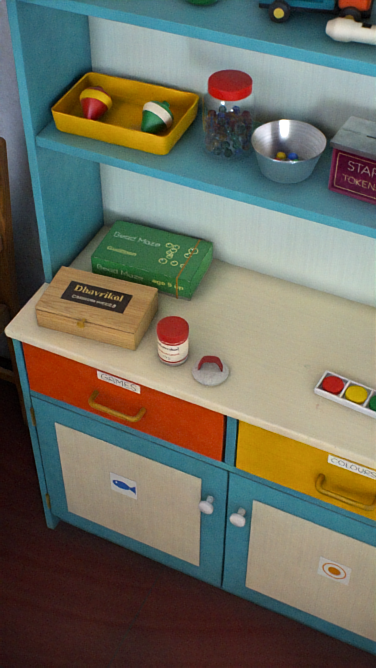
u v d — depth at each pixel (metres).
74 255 1.772
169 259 1.697
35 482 2.209
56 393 1.729
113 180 1.761
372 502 1.481
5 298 2.013
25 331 1.640
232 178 1.408
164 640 1.915
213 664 1.876
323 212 1.343
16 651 1.904
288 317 1.653
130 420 1.613
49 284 1.655
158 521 1.863
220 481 1.674
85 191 1.731
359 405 1.485
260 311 1.666
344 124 1.351
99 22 1.538
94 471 1.850
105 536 2.016
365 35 1.166
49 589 2.004
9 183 1.930
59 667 1.878
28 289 2.139
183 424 1.608
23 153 1.853
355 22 1.174
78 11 1.303
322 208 1.350
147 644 1.910
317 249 1.642
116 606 1.972
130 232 1.756
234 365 1.571
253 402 1.511
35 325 1.651
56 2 1.310
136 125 1.513
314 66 1.410
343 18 1.177
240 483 1.649
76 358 1.604
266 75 1.458
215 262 1.765
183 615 1.955
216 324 1.644
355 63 1.161
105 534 2.010
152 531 1.900
